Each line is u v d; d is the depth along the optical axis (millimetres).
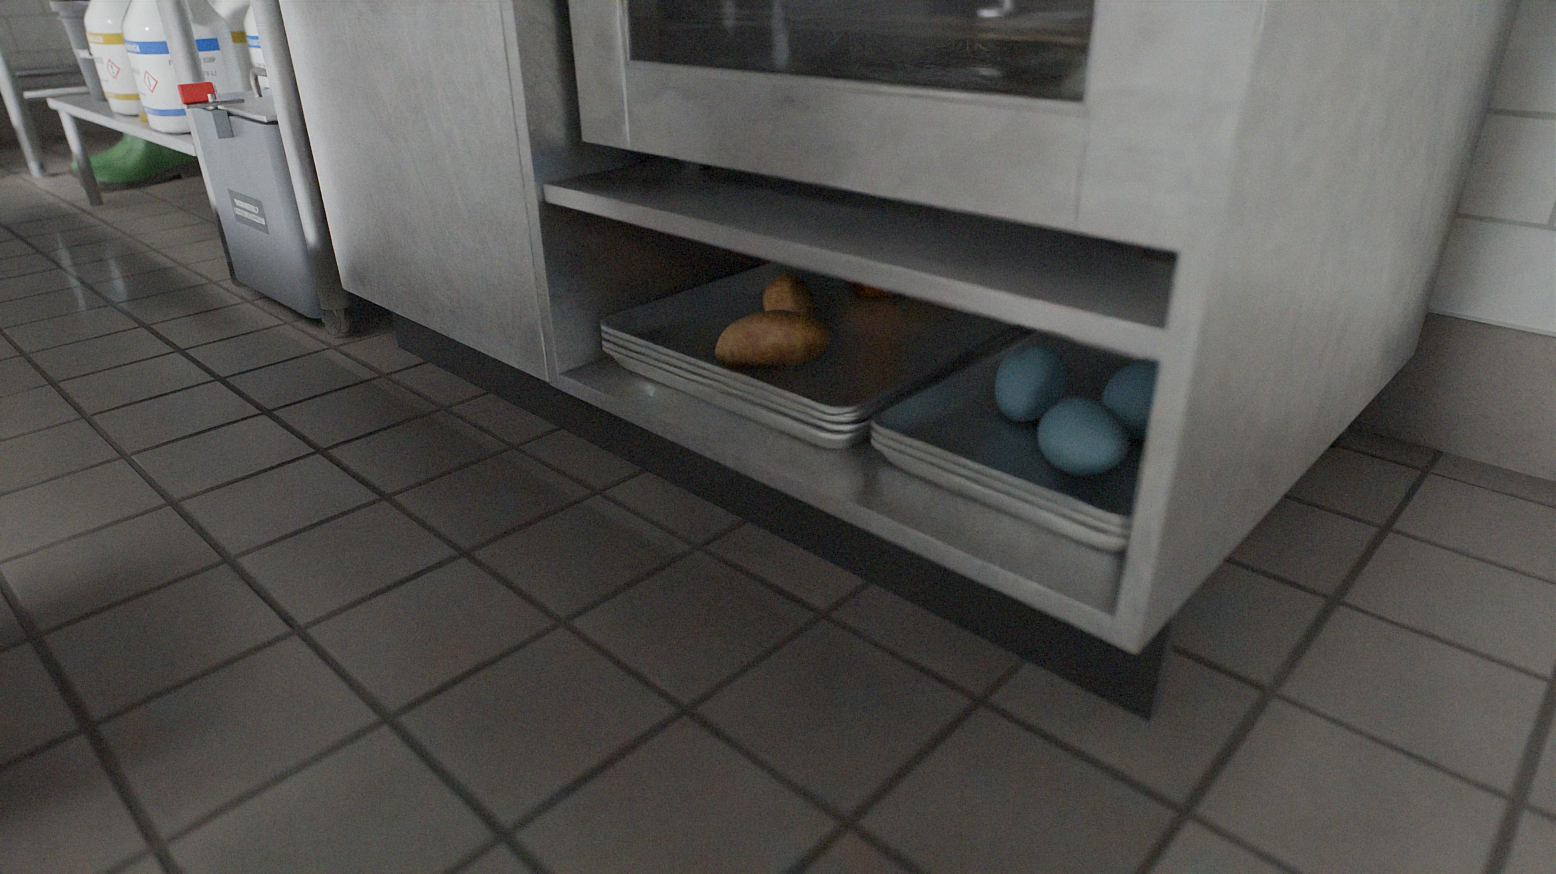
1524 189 944
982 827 619
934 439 809
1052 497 682
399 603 841
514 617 821
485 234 997
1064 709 714
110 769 675
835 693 732
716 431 867
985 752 677
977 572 685
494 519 963
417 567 890
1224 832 615
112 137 3061
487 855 605
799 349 898
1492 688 728
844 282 1165
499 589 857
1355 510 958
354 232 1217
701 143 802
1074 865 592
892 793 645
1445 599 827
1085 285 615
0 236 1978
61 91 2474
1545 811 626
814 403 802
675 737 693
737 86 753
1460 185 953
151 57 1593
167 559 907
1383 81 635
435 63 953
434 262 1095
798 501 889
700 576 871
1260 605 823
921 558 804
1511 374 998
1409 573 861
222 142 1443
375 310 1506
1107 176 573
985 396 885
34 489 1030
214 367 1330
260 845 613
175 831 625
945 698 726
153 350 1391
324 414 1189
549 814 633
